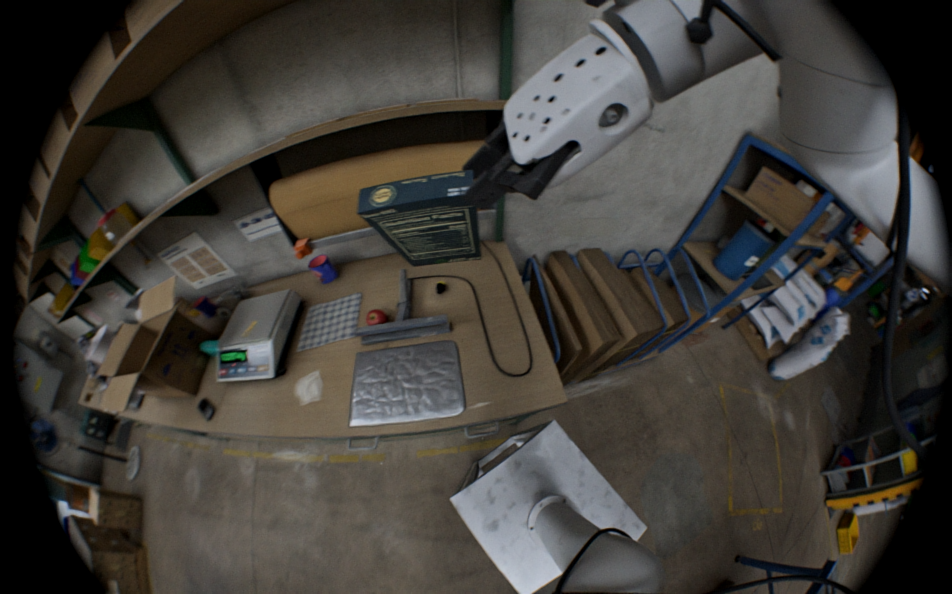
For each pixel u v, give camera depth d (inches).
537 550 12.27
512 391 21.72
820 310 55.65
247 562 20.94
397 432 19.09
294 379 21.89
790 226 19.61
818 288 50.88
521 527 13.56
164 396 16.50
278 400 20.09
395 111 13.10
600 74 3.09
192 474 30.07
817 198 22.44
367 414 19.90
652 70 2.80
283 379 21.78
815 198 23.05
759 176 22.64
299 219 20.28
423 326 24.20
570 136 4.28
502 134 6.50
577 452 17.20
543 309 41.20
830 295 48.44
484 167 7.93
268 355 20.64
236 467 35.63
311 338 25.41
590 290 34.48
